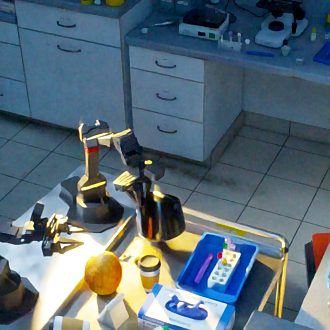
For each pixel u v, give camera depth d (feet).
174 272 7.065
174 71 11.955
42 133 14.298
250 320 5.426
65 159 13.557
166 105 12.420
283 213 12.149
